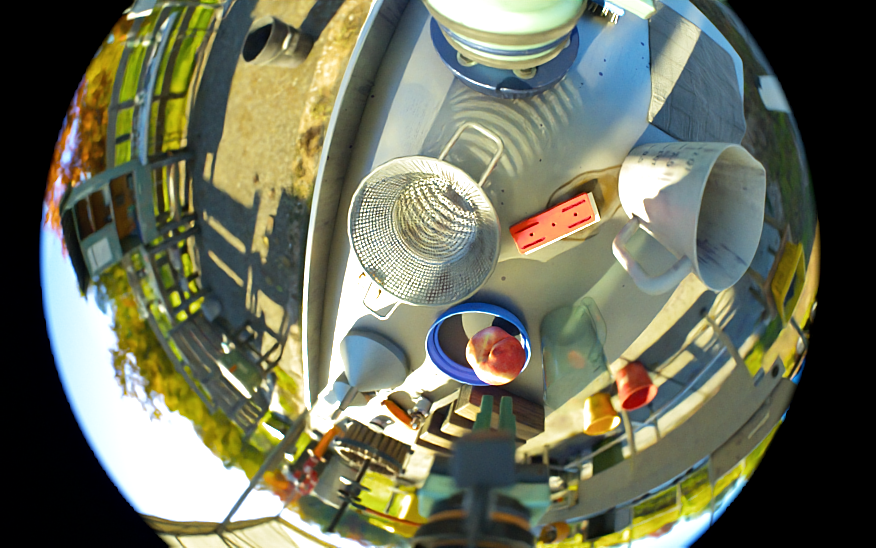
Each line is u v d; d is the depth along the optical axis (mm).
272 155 1394
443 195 332
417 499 3522
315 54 1033
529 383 427
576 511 868
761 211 60
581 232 295
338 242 416
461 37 153
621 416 1458
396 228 372
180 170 1904
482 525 59
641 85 183
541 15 96
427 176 319
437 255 371
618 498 662
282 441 1400
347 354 465
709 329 921
